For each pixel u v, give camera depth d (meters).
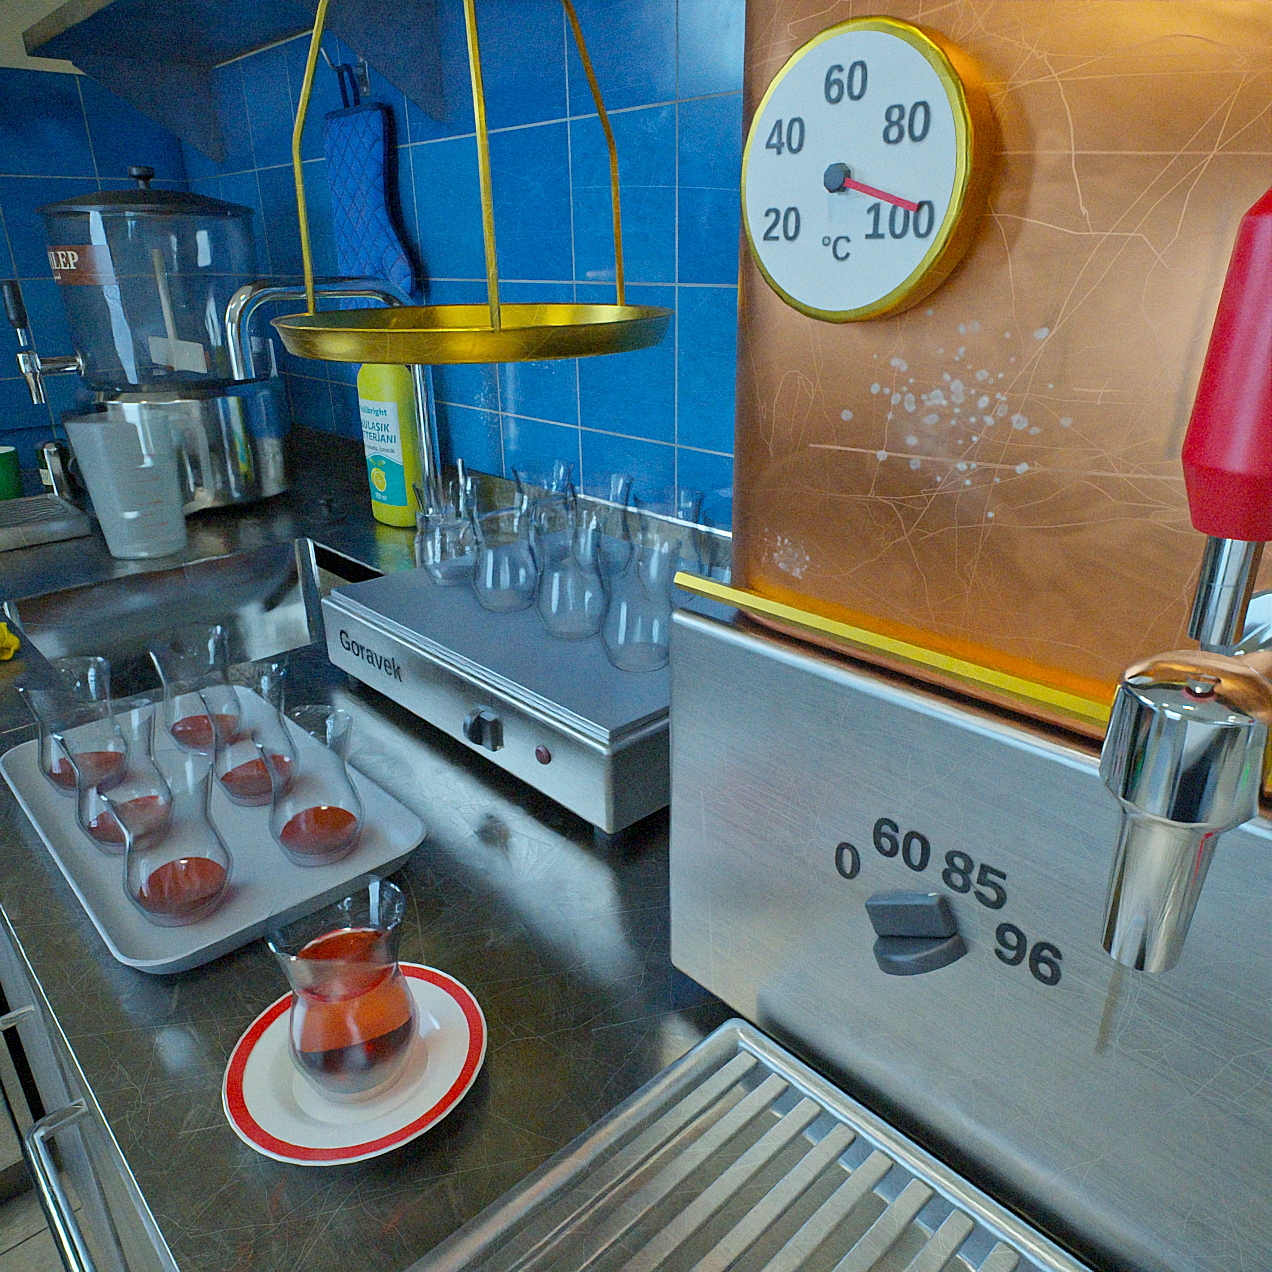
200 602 1.133
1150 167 0.220
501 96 0.992
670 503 0.972
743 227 0.295
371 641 0.725
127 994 0.462
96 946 0.494
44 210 1.142
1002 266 0.251
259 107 1.380
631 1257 0.334
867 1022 0.361
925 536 0.290
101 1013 0.451
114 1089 0.410
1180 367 0.227
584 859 0.558
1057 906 0.287
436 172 1.111
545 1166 0.340
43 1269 1.248
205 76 1.464
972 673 0.285
